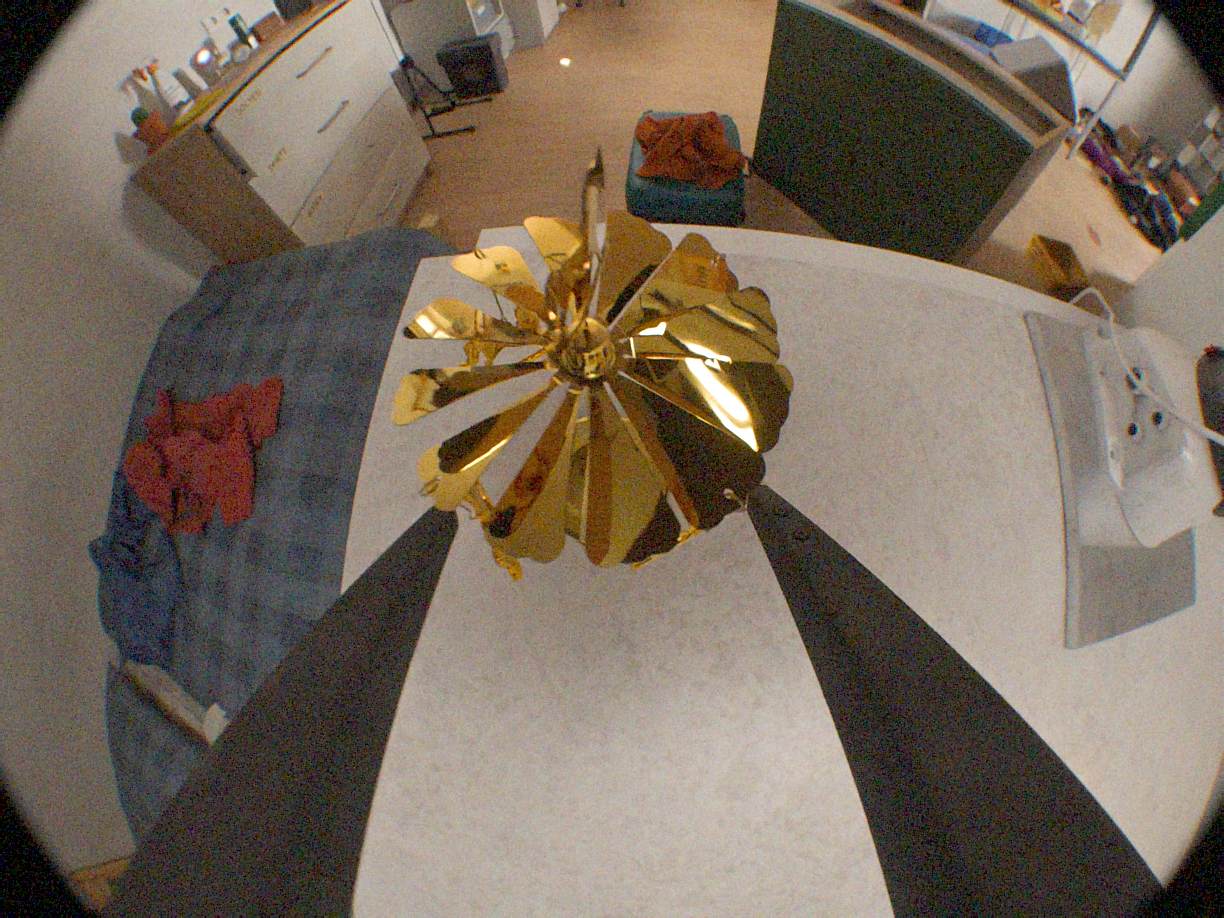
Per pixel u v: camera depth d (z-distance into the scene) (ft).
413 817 0.686
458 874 0.639
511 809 0.689
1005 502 0.766
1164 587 0.562
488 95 5.647
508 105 5.459
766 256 0.996
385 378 0.979
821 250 0.992
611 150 4.853
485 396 0.938
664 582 0.801
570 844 0.659
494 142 5.151
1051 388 0.794
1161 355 0.515
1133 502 0.616
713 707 0.726
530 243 1.065
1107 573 0.627
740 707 0.721
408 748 0.736
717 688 0.736
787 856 0.609
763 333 0.286
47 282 1.181
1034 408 0.816
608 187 4.636
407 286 2.476
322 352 2.188
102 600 1.724
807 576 0.233
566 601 0.805
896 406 0.853
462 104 5.566
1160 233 3.733
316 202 3.119
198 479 1.812
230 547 1.965
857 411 0.858
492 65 5.018
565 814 0.681
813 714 0.701
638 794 0.686
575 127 5.083
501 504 0.257
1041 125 2.116
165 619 1.769
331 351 2.182
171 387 2.294
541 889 0.625
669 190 3.661
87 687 1.526
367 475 0.912
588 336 0.252
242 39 1.904
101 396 2.044
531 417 0.914
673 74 5.414
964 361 0.868
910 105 2.274
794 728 0.697
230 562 1.939
